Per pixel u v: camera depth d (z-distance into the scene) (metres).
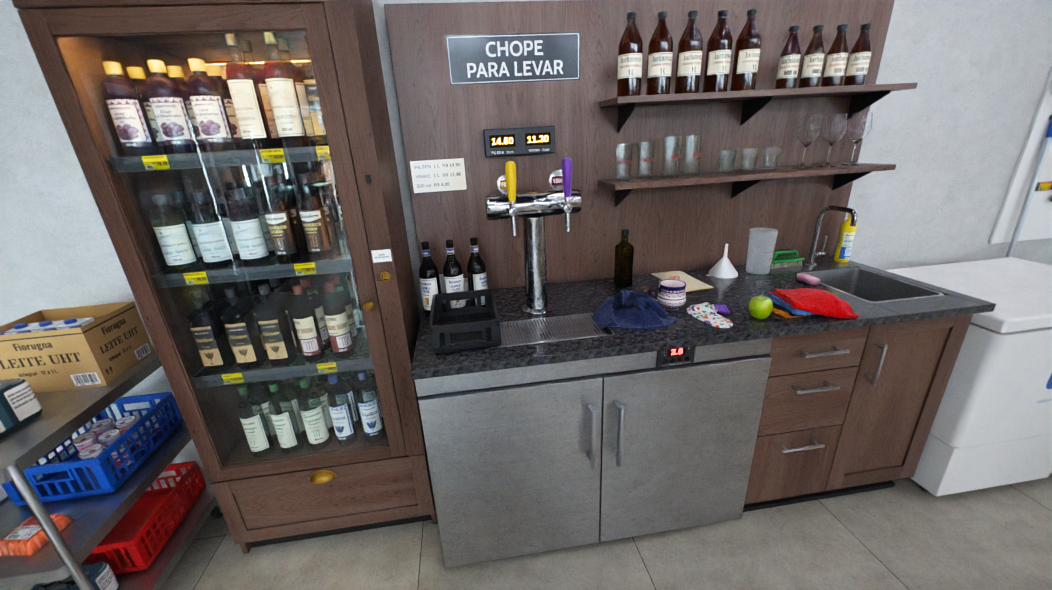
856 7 1.668
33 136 1.470
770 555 1.608
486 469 1.430
